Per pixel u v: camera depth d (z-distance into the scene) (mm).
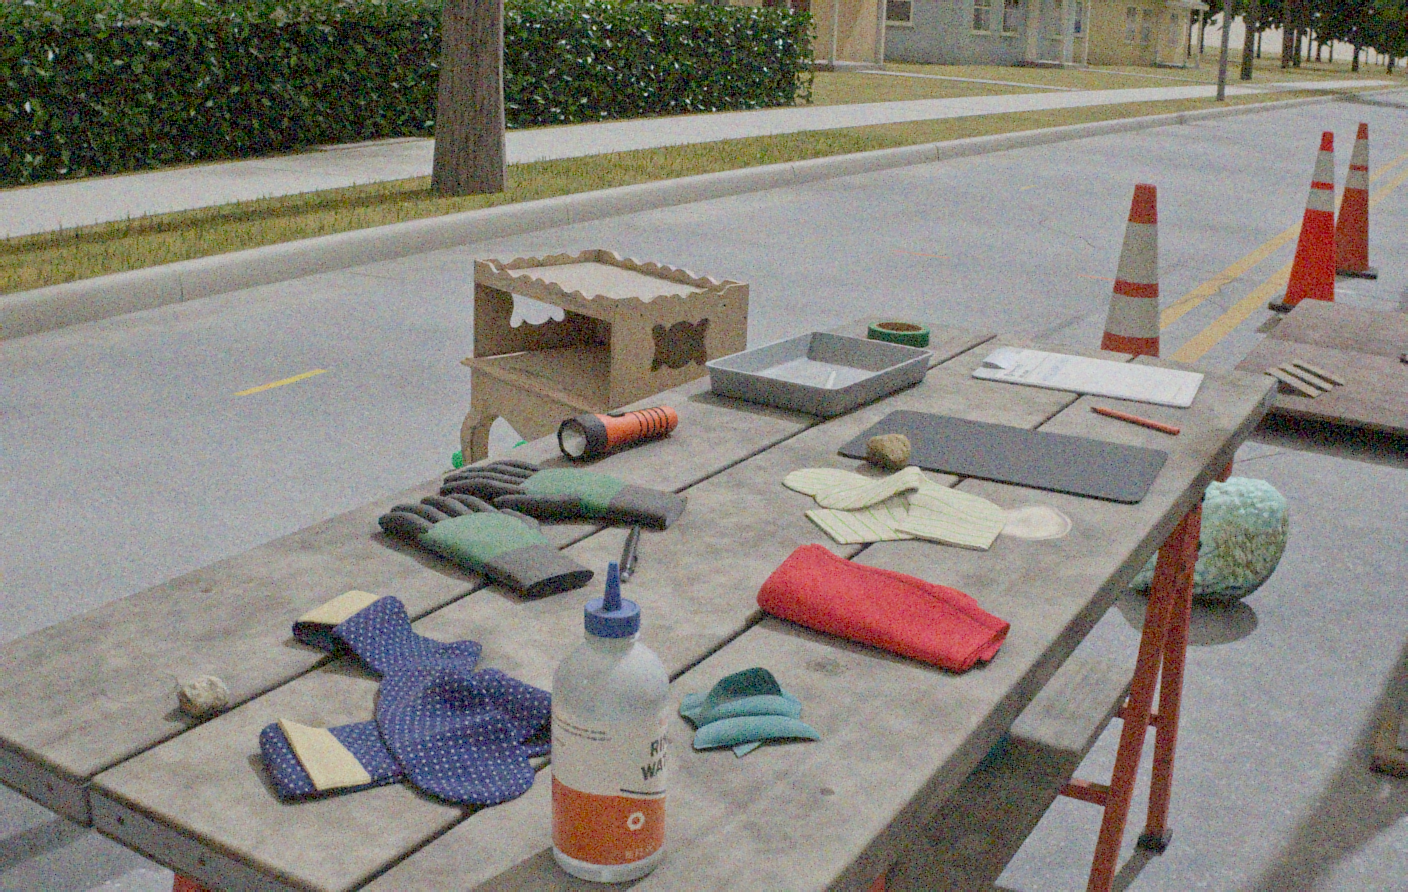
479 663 1182
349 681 1136
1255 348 5920
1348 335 6308
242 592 1290
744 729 1068
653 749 874
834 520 1539
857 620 1246
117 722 1041
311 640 1193
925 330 2362
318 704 1096
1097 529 1553
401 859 911
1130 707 2084
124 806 947
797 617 1275
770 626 1280
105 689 1090
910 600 1260
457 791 973
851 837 952
